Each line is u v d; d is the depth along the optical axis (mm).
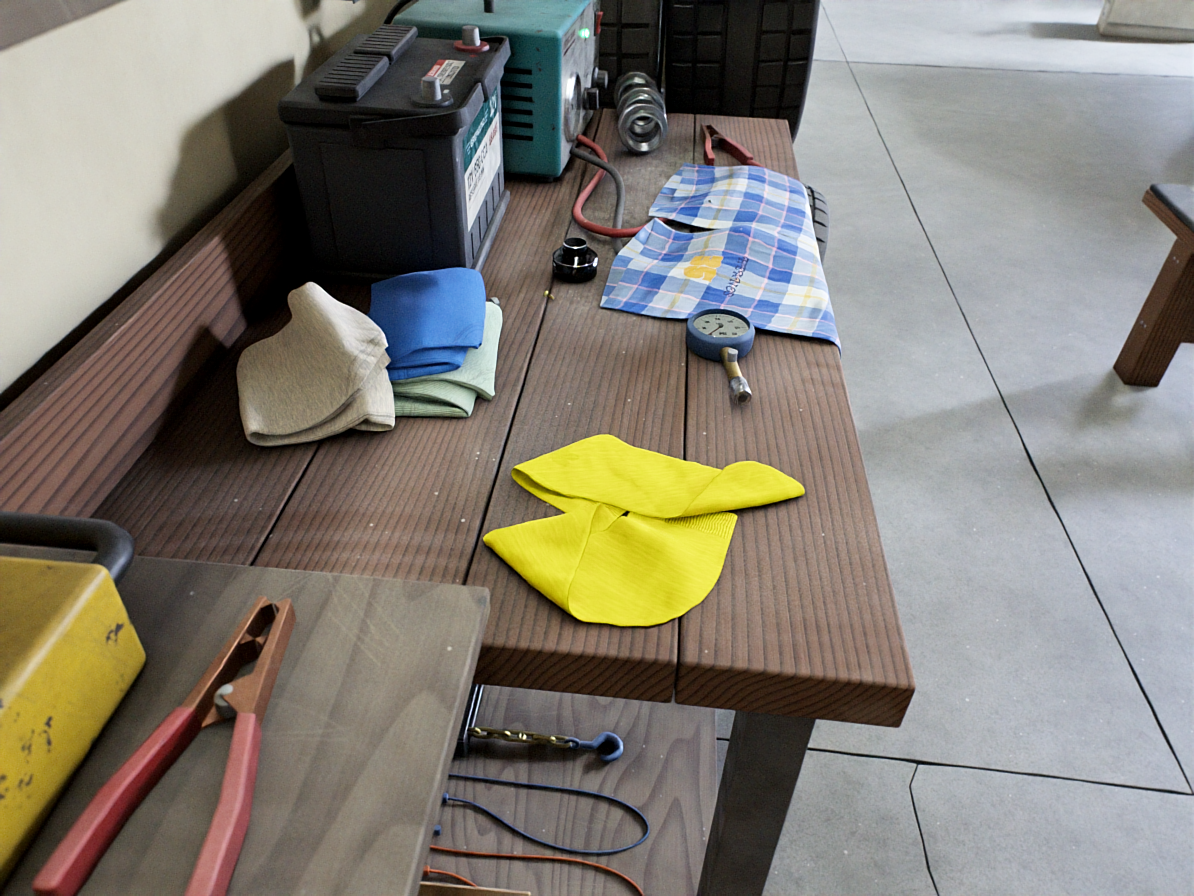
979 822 1437
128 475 678
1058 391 2441
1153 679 1678
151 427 706
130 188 720
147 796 370
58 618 357
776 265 982
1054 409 2371
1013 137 4102
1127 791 1493
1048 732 1575
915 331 2675
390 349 766
